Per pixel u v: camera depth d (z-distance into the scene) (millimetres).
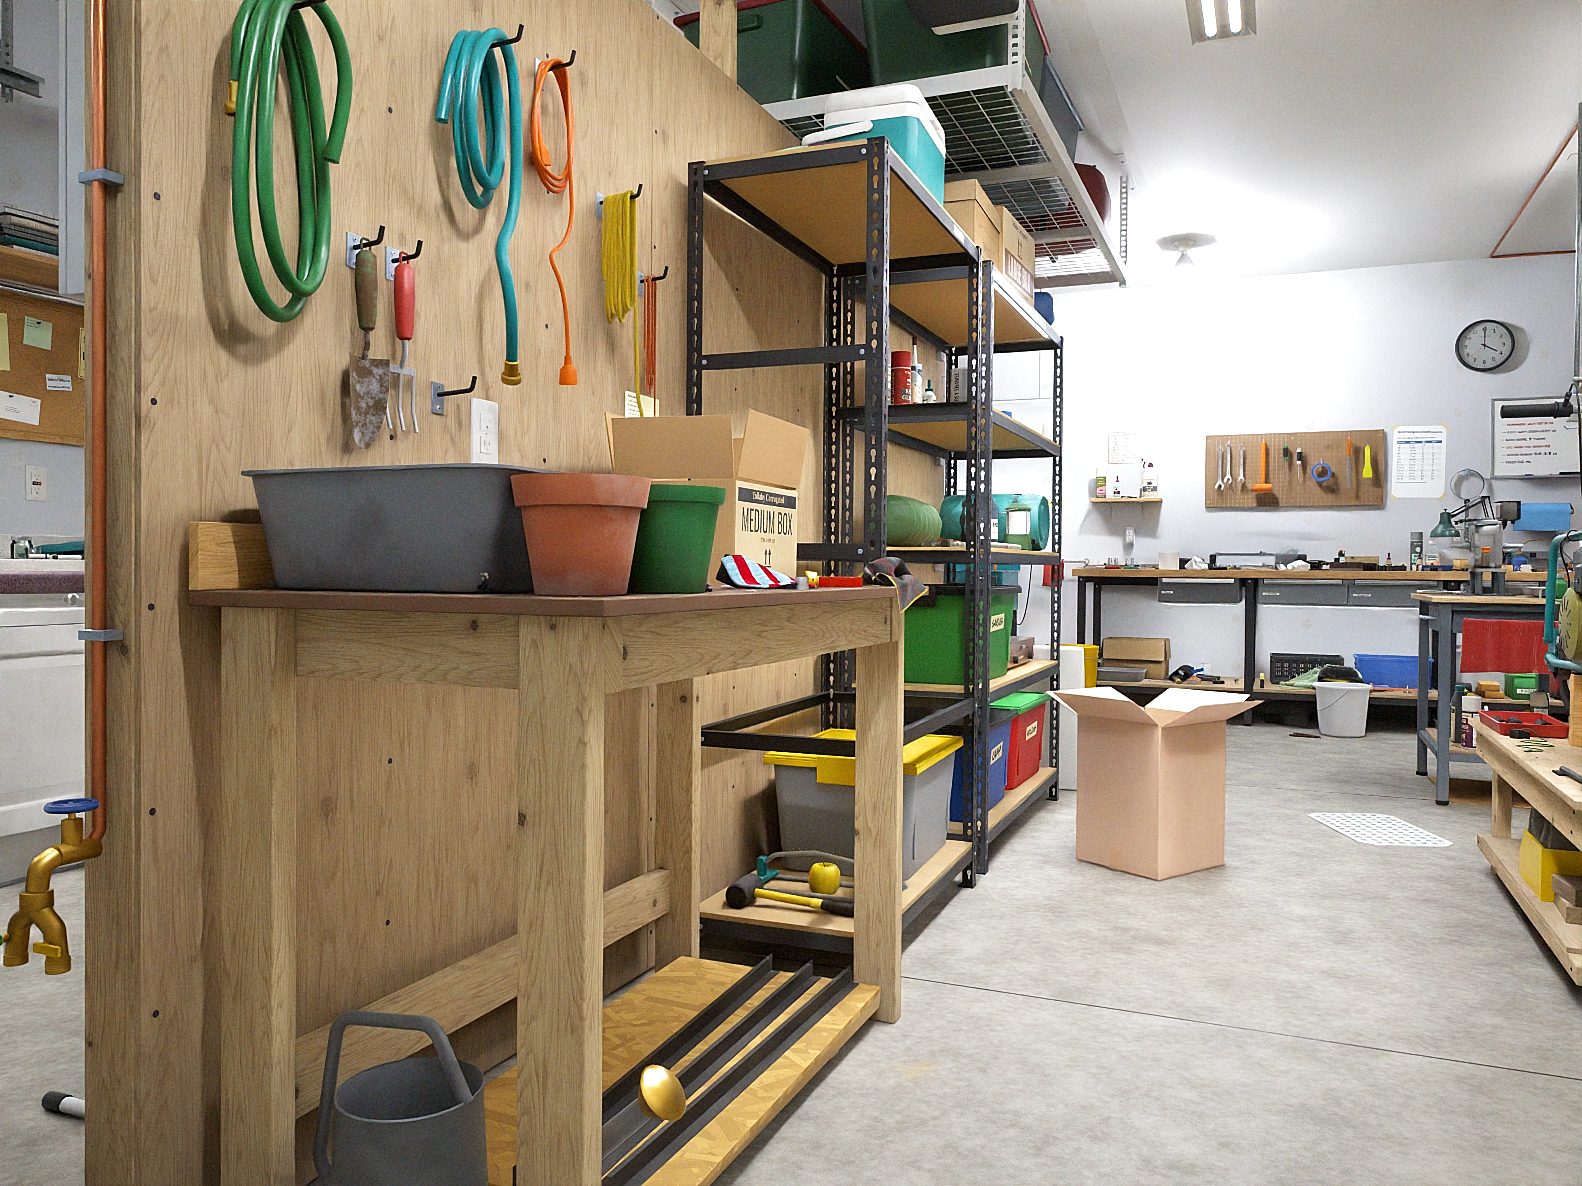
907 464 4234
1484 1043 2197
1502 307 6773
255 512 1547
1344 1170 1726
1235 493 7328
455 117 1809
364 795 1738
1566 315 6650
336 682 1684
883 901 2273
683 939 2448
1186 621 7474
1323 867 3494
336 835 1688
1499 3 3765
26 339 3744
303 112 1586
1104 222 4976
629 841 2451
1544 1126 1869
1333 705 6230
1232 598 6662
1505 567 6124
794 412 3249
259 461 1552
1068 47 4107
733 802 2917
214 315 1484
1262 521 7291
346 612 1419
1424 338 6931
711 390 2776
